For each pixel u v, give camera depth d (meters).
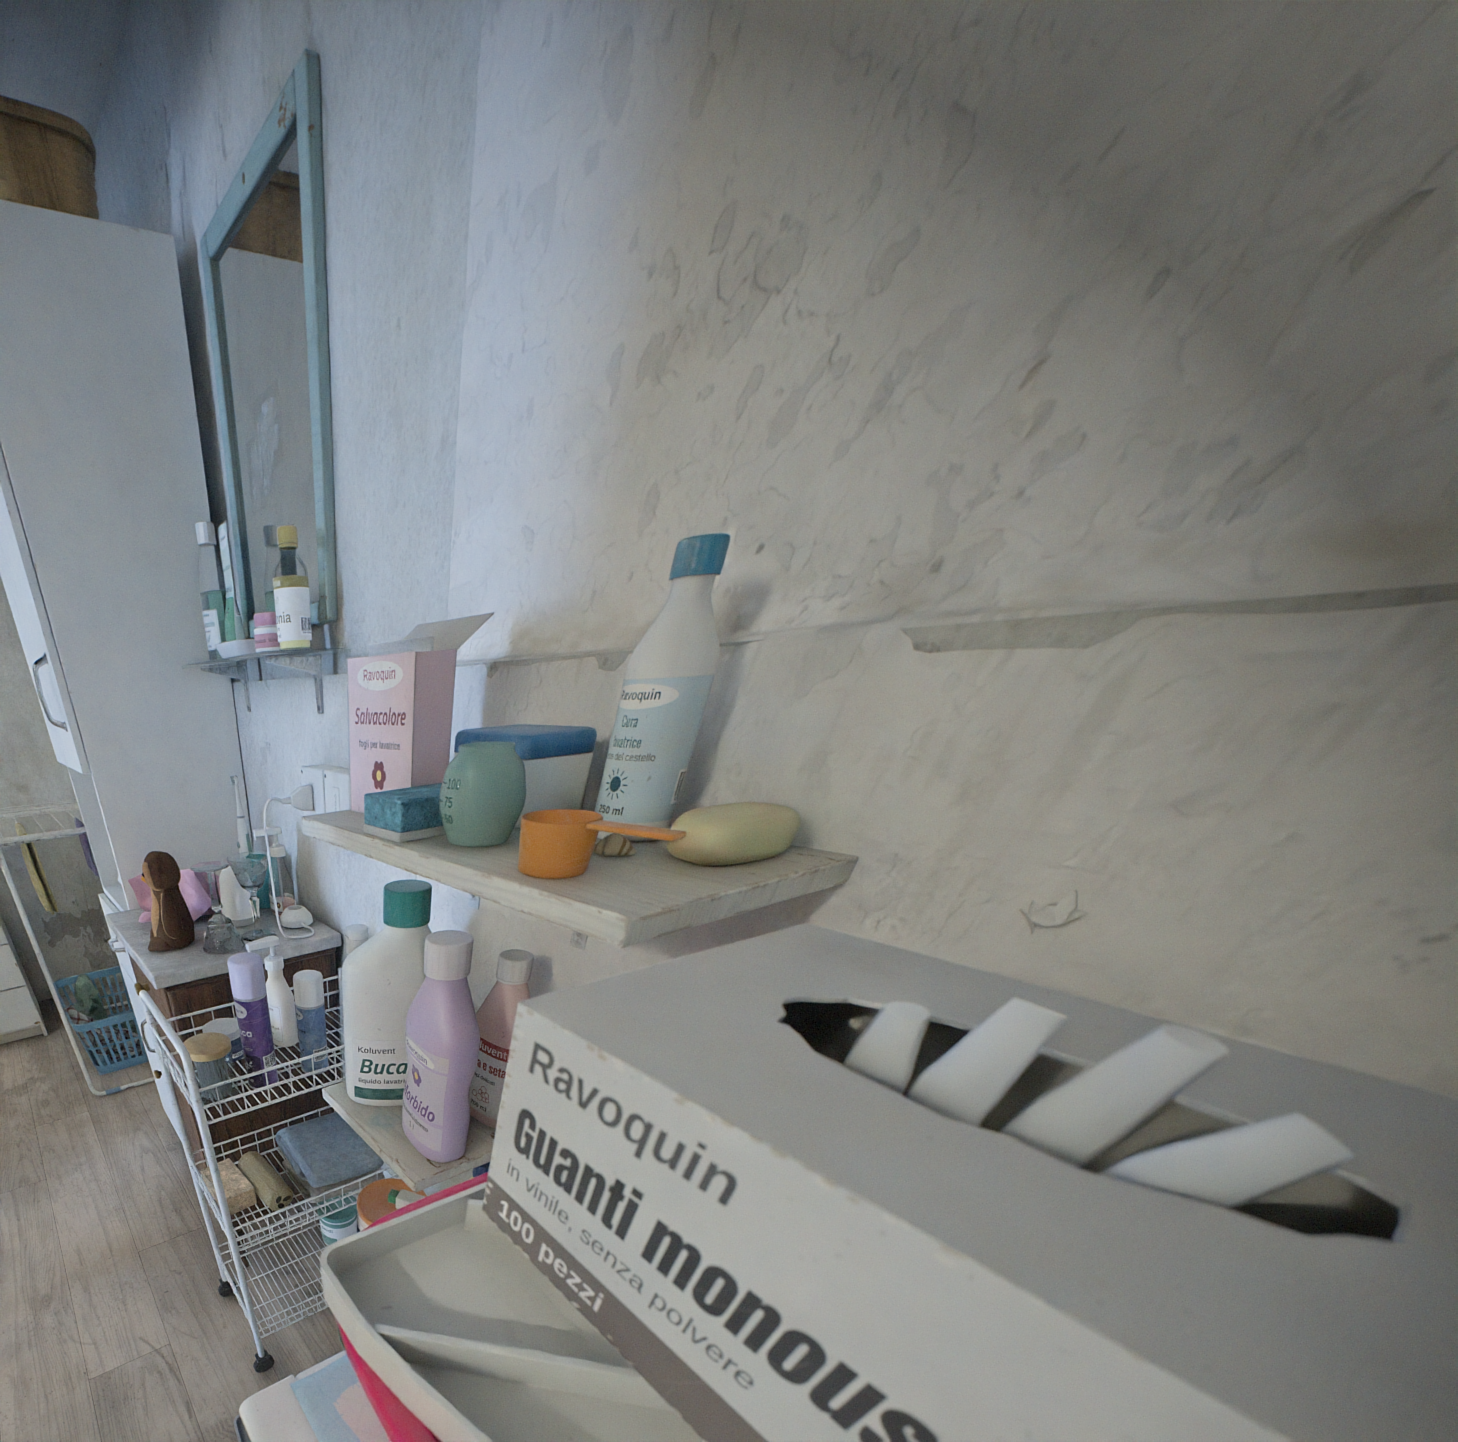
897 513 0.355
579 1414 0.226
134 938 1.137
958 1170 0.133
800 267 0.354
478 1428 0.223
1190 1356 0.096
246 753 1.220
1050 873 0.332
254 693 1.097
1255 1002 0.288
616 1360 0.242
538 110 0.440
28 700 2.382
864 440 0.356
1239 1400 0.091
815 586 0.397
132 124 0.876
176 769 1.201
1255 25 0.230
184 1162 1.951
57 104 0.920
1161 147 0.253
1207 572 0.276
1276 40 0.228
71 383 0.862
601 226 0.431
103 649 1.044
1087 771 0.309
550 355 0.490
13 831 2.605
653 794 0.438
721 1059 0.175
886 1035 0.182
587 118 0.417
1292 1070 0.157
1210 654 0.268
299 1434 0.380
